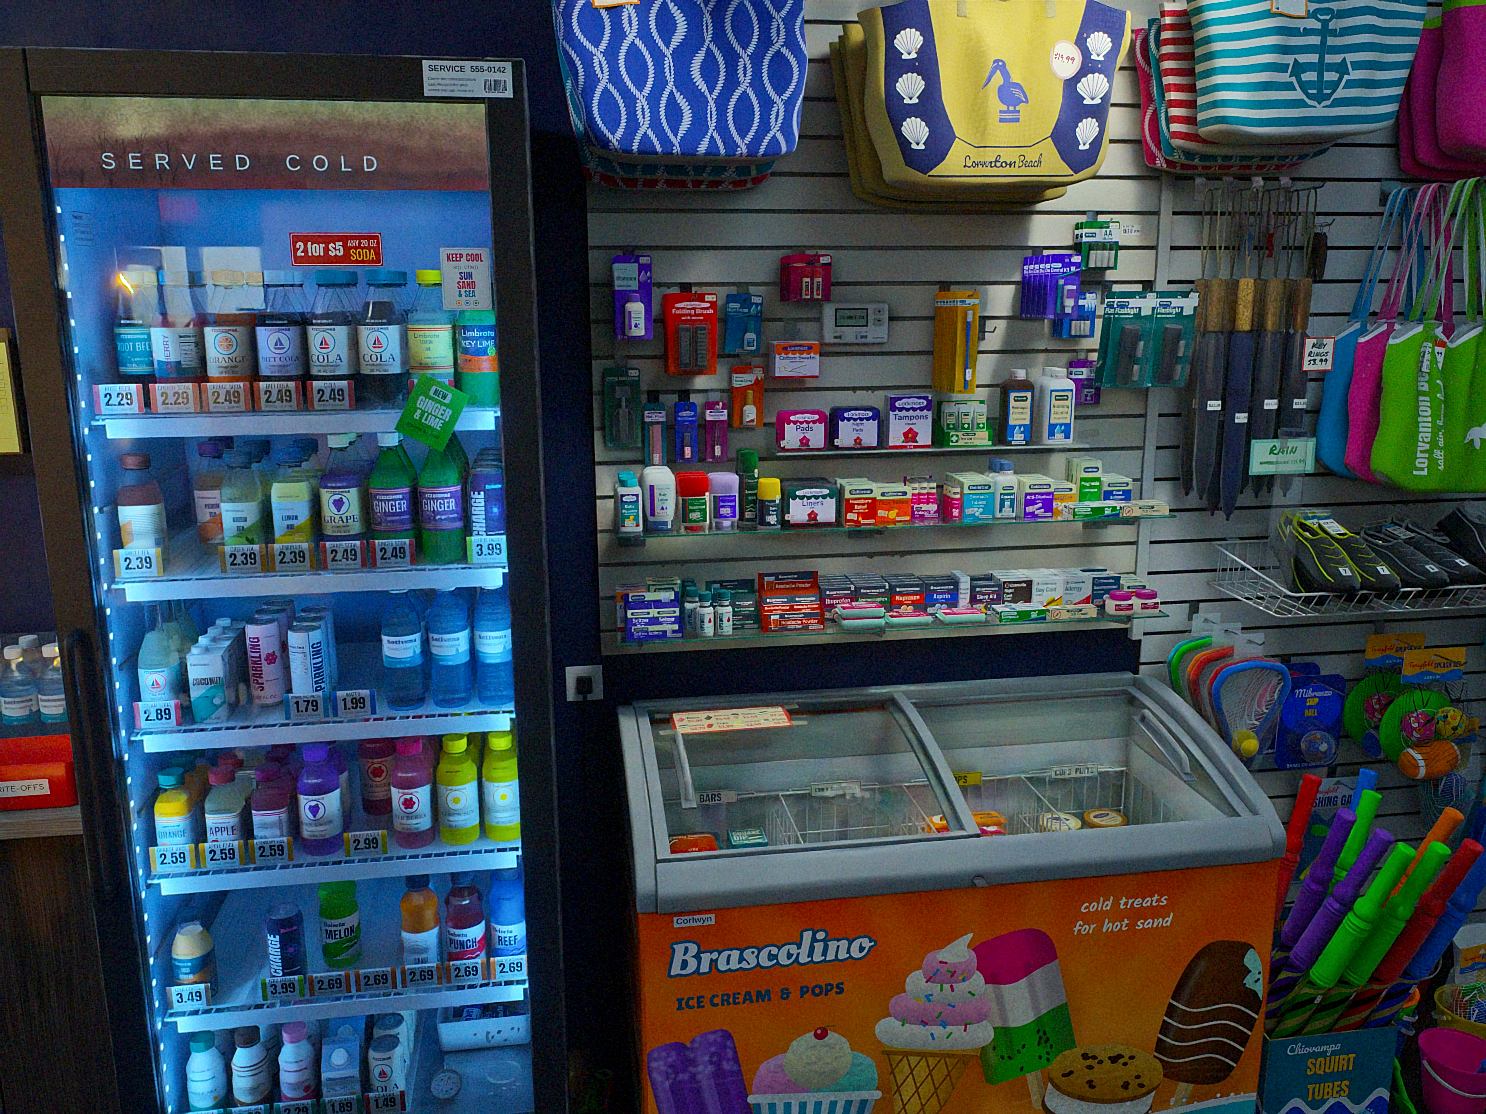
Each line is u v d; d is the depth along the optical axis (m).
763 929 2.233
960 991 2.330
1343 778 3.092
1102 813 2.863
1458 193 2.571
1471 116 2.523
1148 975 2.392
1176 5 2.474
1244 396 2.718
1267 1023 2.628
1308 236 2.796
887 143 2.304
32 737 2.313
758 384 2.621
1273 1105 2.582
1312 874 2.561
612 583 2.704
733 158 2.288
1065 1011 2.379
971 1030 2.353
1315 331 2.850
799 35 2.268
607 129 2.229
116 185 1.799
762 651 2.816
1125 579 2.812
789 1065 2.303
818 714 2.765
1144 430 2.835
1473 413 2.641
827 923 2.252
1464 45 2.505
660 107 2.245
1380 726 2.913
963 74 2.290
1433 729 2.833
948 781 2.438
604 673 2.766
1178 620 2.954
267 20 2.370
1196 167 2.657
